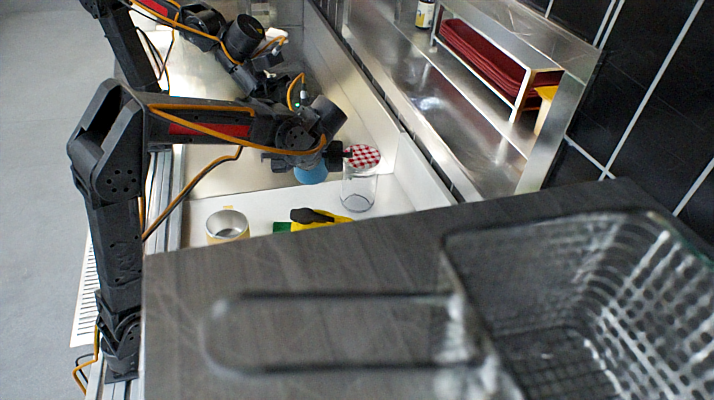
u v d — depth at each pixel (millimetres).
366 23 1492
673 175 509
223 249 248
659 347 223
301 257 248
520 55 1046
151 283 227
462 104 1131
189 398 186
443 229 274
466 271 250
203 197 1110
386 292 131
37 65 3400
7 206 2275
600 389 203
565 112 632
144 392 186
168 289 225
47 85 3193
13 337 1752
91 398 688
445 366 118
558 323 229
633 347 196
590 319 232
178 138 551
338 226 269
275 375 102
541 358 209
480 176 907
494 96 1178
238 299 114
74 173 525
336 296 124
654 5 502
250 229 1040
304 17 1975
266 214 1082
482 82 1236
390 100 1251
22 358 1692
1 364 1669
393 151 1224
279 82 977
